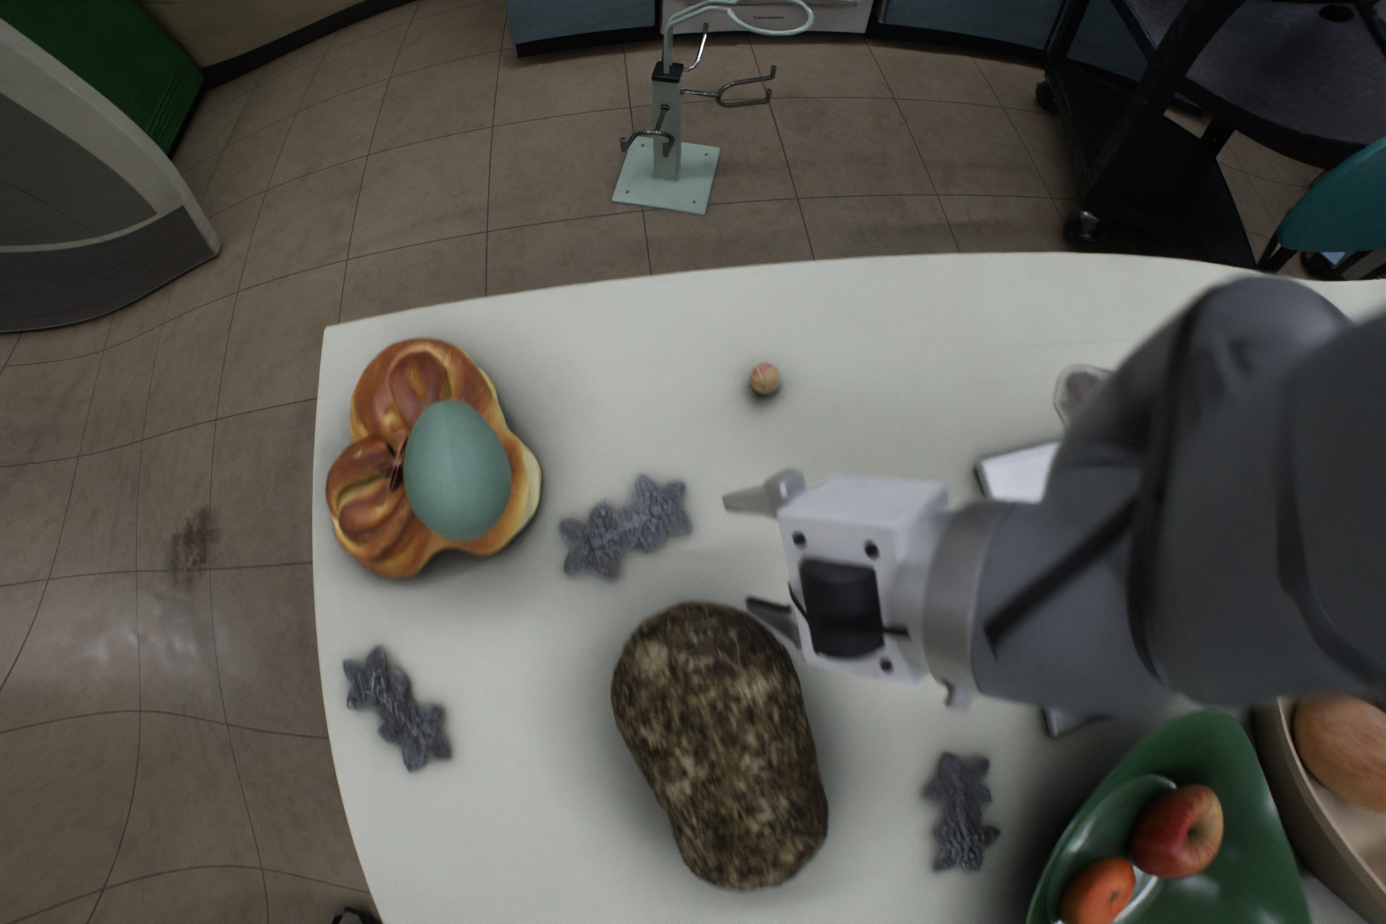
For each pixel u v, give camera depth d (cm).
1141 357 19.2
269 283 133.3
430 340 43.0
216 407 122.6
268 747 100.3
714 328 48.9
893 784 39.2
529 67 158.0
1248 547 10.7
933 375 48.6
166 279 130.5
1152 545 19.3
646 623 35.9
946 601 23.4
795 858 31.0
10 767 91.9
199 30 143.9
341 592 41.1
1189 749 36.3
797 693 34.6
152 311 130.3
